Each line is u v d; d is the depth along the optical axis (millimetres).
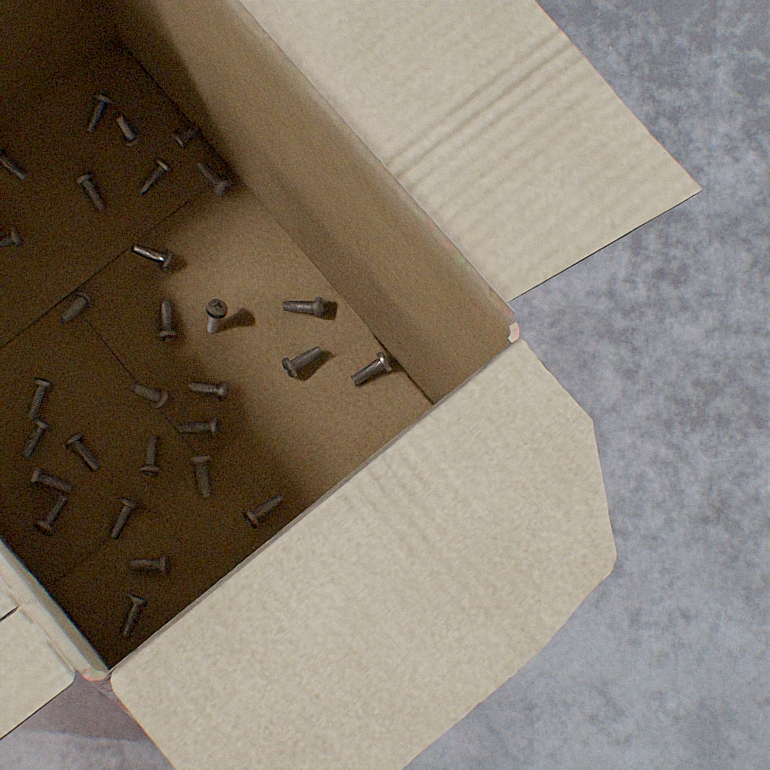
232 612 806
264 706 800
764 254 1100
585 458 820
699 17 1131
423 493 817
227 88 985
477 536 813
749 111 1118
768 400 1082
